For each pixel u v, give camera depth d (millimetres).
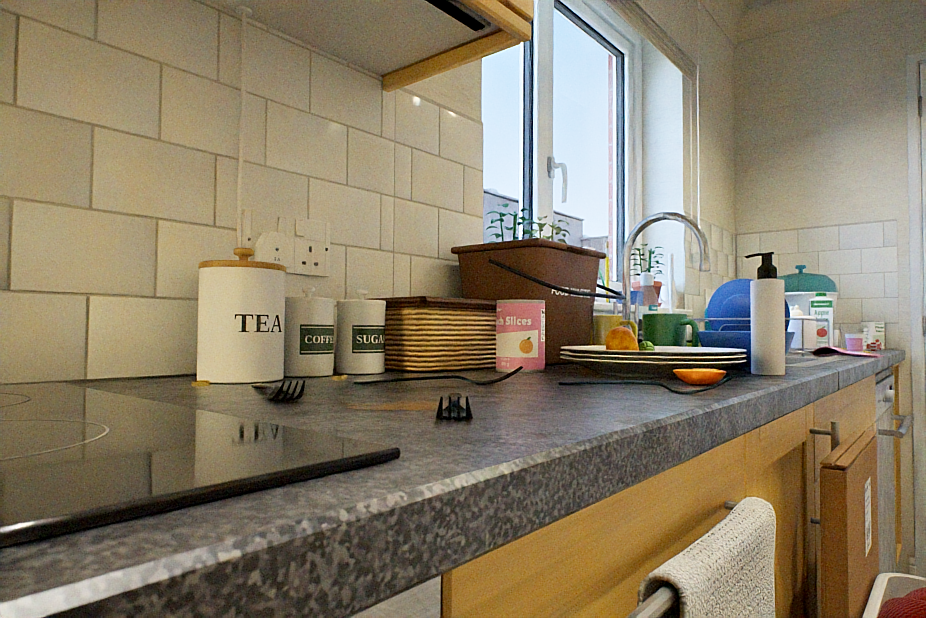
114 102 717
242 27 830
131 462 255
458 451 314
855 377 1208
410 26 875
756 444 699
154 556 167
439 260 1159
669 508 491
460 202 1211
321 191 947
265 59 874
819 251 2487
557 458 319
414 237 1107
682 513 513
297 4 818
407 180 1096
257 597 183
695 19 2189
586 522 383
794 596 862
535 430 382
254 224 846
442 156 1171
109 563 162
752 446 686
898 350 2170
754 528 512
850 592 750
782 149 2594
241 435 321
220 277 686
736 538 479
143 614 157
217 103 817
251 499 223
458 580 286
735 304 1640
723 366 814
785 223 2577
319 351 791
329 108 962
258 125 864
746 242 2670
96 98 702
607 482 363
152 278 747
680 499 510
